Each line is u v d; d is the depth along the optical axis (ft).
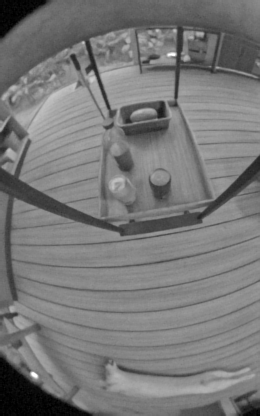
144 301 1.975
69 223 2.430
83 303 1.868
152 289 2.061
